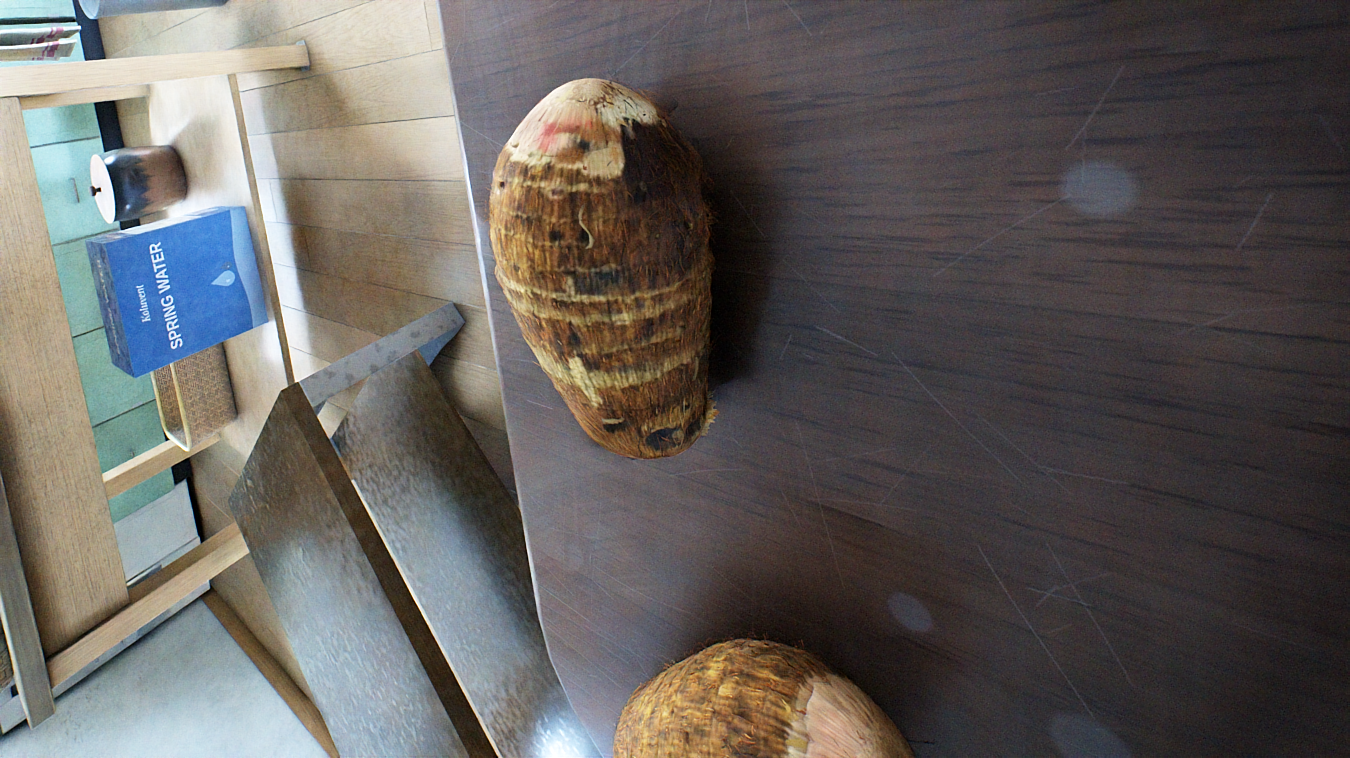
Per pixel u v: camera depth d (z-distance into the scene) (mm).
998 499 135
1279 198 102
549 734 1253
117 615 1341
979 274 131
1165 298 112
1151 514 119
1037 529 131
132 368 1437
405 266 1615
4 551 1188
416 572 1506
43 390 1280
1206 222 107
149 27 2588
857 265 147
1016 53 121
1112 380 119
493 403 1463
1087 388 122
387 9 1489
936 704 151
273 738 2481
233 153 1656
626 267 133
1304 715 109
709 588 191
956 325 135
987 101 125
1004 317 129
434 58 1403
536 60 203
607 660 227
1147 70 109
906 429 146
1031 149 122
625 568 214
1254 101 102
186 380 1845
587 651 234
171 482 3111
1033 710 137
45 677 1221
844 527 160
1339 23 95
